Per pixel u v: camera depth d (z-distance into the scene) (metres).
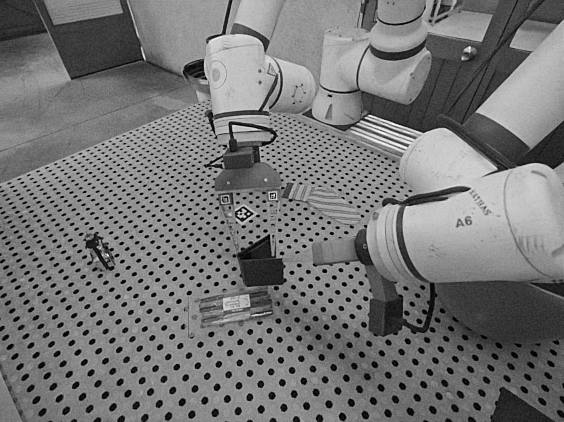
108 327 0.624
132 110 3.013
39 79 3.582
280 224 0.834
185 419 0.510
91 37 3.492
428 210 0.302
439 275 0.306
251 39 0.488
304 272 0.721
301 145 1.121
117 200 0.903
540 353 0.588
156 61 3.877
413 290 0.687
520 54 1.511
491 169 0.385
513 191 0.246
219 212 0.867
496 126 0.385
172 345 0.598
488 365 0.572
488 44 1.573
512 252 0.246
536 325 0.470
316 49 2.254
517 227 0.239
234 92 0.491
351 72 0.992
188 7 2.949
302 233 0.810
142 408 0.522
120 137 1.160
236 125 0.501
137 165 1.030
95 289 0.688
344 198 0.911
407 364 0.573
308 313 0.647
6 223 0.835
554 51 0.354
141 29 3.720
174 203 0.894
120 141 1.140
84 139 2.621
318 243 0.405
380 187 0.948
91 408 0.522
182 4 2.984
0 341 0.604
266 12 0.620
